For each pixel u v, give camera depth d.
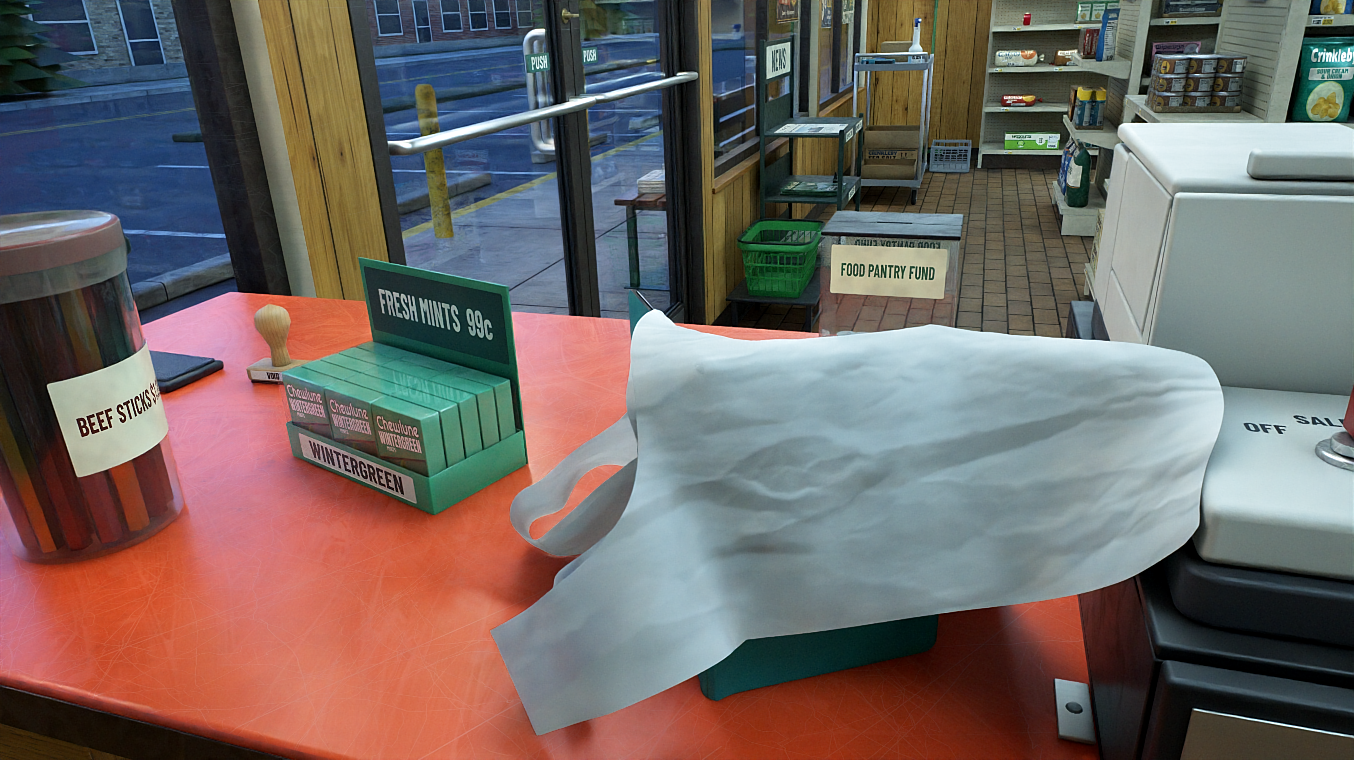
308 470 0.699
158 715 0.457
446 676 0.474
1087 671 0.460
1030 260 4.596
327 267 1.394
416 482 0.626
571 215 2.358
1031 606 0.511
